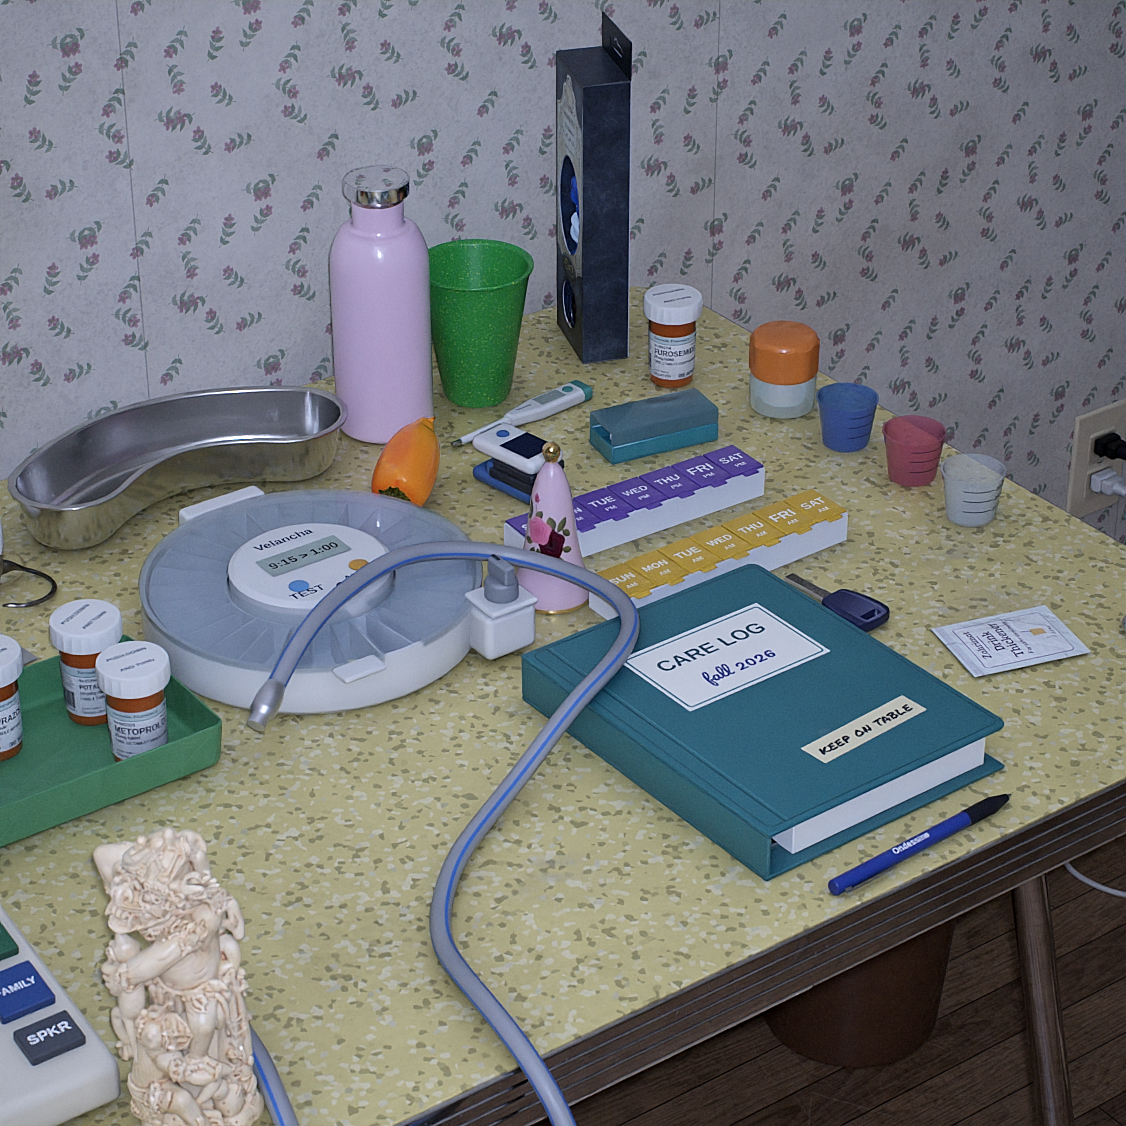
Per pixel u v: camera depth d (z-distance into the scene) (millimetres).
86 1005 1530
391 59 2097
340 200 2123
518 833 1661
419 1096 1468
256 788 1700
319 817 1675
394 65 2101
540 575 1858
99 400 2070
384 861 1638
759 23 2295
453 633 1792
